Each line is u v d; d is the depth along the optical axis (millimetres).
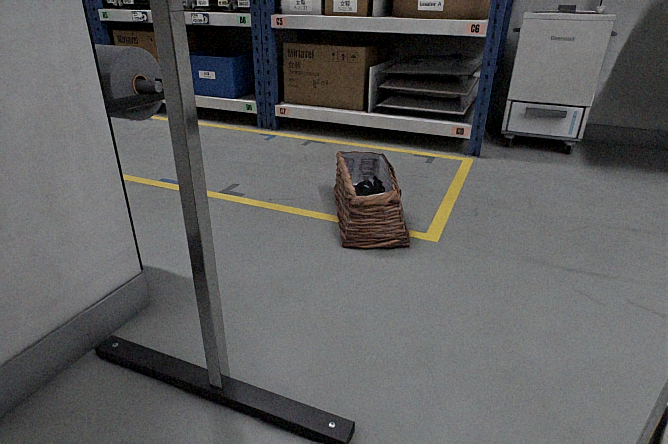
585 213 1397
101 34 2392
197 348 827
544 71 1828
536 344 852
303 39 2443
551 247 1196
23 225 666
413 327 891
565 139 1903
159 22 470
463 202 1458
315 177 1643
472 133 1858
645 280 1059
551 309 952
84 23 695
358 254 1146
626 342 862
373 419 693
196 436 660
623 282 1050
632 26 1916
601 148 2043
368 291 1000
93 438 654
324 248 1171
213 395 712
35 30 629
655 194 1549
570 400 733
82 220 759
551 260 1135
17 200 650
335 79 2051
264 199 1453
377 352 826
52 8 645
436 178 1655
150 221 1295
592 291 1014
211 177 1624
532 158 1891
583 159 1891
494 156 1907
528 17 1771
